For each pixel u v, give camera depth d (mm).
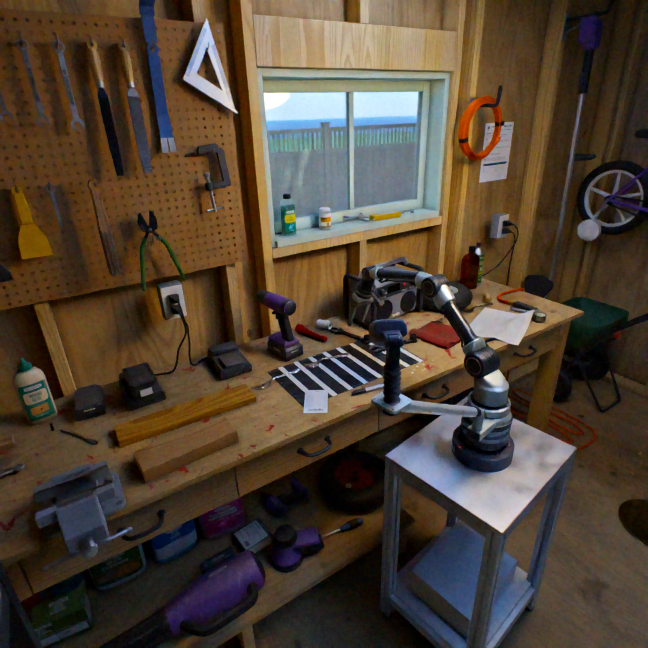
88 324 1503
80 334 1500
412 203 2122
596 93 2574
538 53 2211
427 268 2287
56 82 1149
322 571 1640
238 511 1784
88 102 1200
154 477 1103
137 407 1370
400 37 1668
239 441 1225
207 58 1319
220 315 1758
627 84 2497
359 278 1777
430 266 2265
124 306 1546
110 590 1599
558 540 1936
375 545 1740
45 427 1308
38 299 1296
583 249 2924
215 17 1394
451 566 1570
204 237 1499
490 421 1227
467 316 1916
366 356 1626
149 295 1580
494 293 2143
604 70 2541
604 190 2743
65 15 1114
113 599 1569
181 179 1396
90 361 1548
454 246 2244
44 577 1011
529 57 2187
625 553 1870
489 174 2318
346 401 1379
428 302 1949
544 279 2491
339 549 1721
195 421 1306
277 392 1436
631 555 1861
